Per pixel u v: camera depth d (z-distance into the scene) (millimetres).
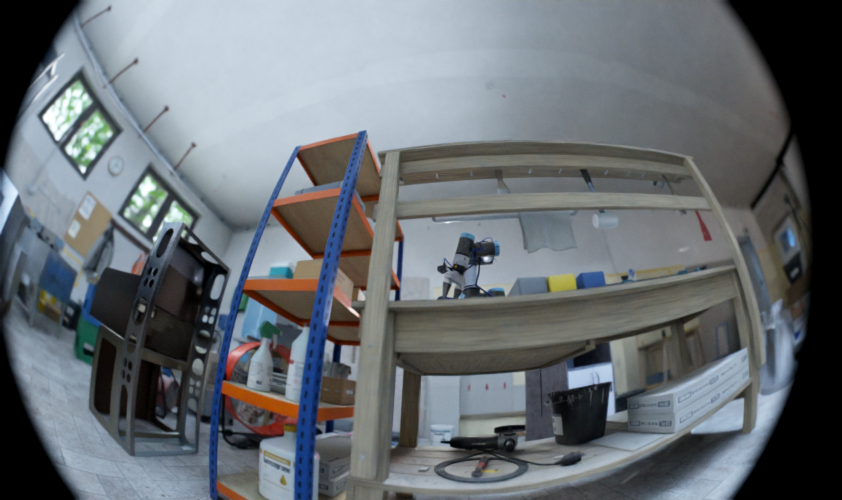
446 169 969
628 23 1115
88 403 355
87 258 1476
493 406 2372
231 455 858
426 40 1895
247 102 2412
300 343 704
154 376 856
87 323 833
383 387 637
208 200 4004
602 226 768
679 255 2533
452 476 537
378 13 1657
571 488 626
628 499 332
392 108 2612
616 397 1774
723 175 2000
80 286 1368
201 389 867
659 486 284
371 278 742
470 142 969
